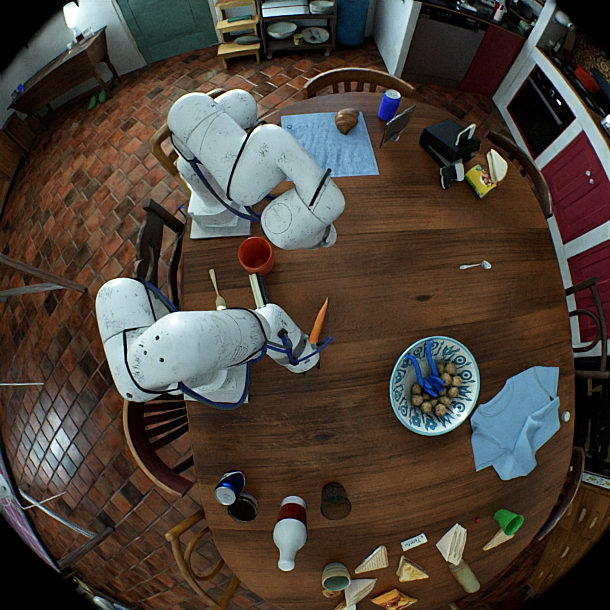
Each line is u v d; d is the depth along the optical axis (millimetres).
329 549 642
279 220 368
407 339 777
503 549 600
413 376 717
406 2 1225
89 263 1626
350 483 693
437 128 837
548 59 1058
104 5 1035
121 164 1794
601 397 1094
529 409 722
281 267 820
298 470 702
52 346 1499
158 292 375
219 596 1134
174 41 1905
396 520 662
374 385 752
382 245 835
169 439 837
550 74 1129
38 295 1575
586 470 1081
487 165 908
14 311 1551
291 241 383
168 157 984
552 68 1071
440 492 679
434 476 691
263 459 708
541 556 1078
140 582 1100
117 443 1382
